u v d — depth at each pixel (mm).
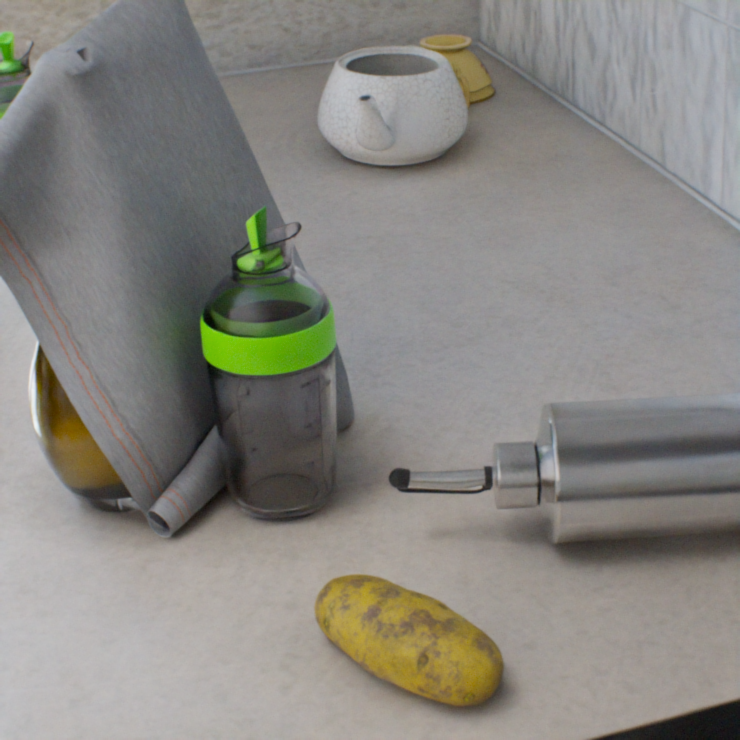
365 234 1128
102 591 728
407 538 758
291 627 695
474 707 636
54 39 1486
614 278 1034
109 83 706
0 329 1010
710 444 707
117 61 708
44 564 751
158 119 728
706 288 1012
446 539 756
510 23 1512
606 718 624
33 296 737
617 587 710
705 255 1064
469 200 1182
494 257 1077
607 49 1290
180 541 765
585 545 744
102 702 650
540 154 1274
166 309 746
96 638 693
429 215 1157
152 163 730
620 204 1161
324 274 1064
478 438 846
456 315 992
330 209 1179
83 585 733
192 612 709
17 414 898
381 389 904
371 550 750
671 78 1179
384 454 835
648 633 676
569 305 998
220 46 1539
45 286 736
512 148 1292
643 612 690
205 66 746
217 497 803
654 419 716
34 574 743
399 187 1216
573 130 1330
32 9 1466
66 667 673
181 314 758
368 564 739
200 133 747
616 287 1020
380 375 921
